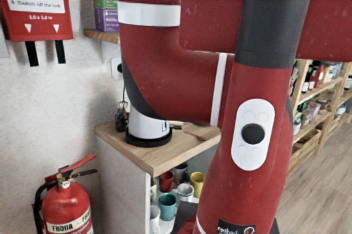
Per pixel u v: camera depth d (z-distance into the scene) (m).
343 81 2.300
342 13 0.329
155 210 1.056
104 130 0.977
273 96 0.333
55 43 0.776
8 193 0.874
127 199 0.961
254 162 0.365
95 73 0.951
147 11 0.383
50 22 0.744
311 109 2.092
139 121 0.854
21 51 0.760
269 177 0.386
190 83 0.408
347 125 3.376
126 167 0.900
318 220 1.814
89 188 1.115
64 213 0.859
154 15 0.387
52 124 0.899
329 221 1.815
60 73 0.860
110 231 1.180
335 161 2.543
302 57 0.360
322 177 2.284
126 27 0.404
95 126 1.004
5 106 0.778
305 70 1.469
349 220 1.843
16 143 0.836
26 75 0.790
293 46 0.316
